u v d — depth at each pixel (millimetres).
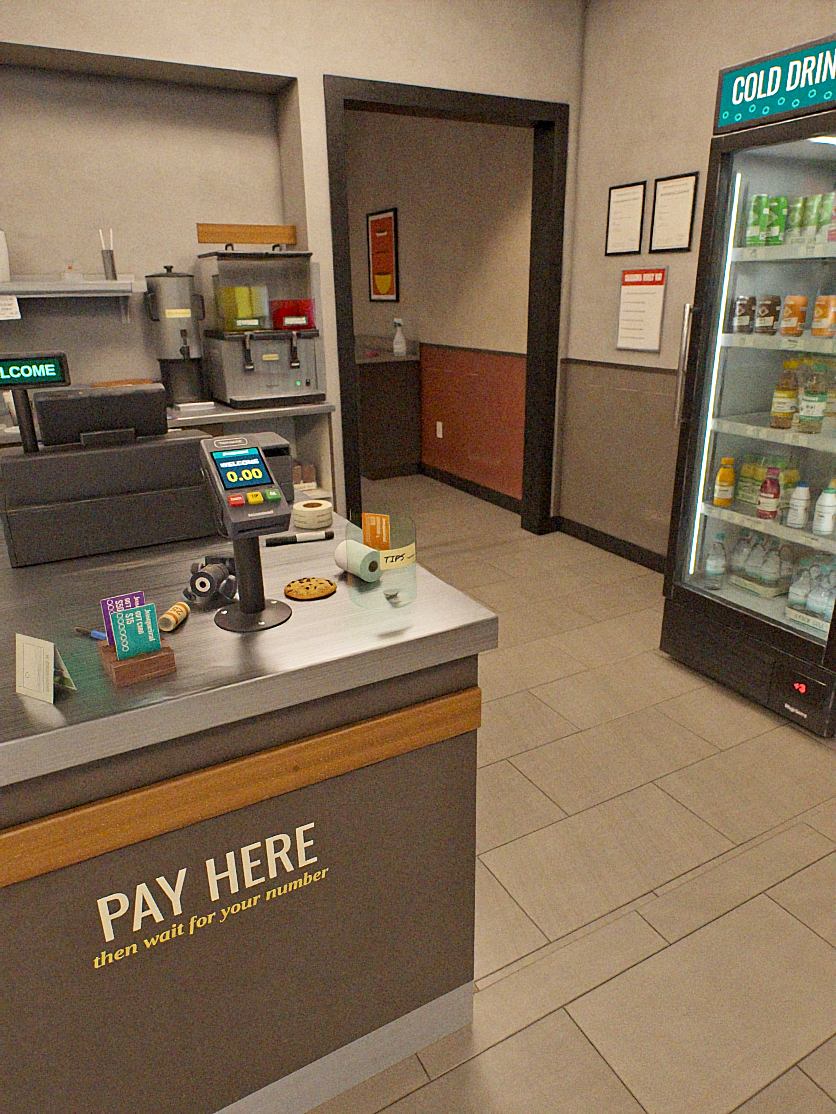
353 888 1191
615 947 1626
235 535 971
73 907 961
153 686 918
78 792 917
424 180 5018
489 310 4627
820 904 1729
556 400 4114
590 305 3833
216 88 3125
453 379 5153
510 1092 1336
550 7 3417
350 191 6032
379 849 1193
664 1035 1433
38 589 1229
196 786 977
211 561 1231
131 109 3002
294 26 2930
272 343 3212
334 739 1064
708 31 2964
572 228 3830
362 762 1101
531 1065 1382
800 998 1503
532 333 4039
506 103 3438
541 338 3979
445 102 3299
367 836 1172
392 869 1220
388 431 5581
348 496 3652
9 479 1303
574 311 3947
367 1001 1287
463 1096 1331
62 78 2863
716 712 2513
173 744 961
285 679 955
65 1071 1030
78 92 2901
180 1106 1152
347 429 3543
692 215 3172
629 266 3552
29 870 900
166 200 3160
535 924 1690
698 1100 1318
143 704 878
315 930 1178
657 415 3566
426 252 5163
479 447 5016
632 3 3262
